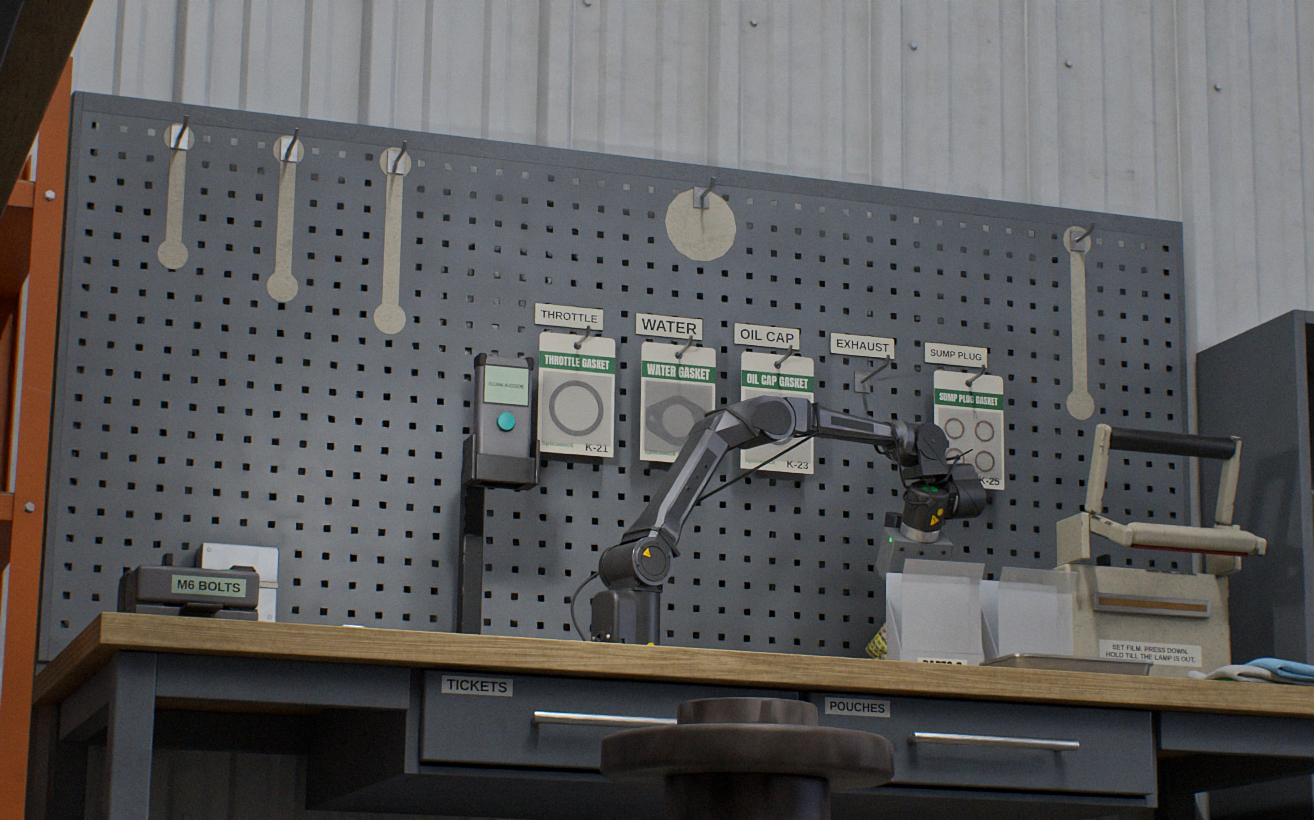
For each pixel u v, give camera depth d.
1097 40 4.520
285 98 4.060
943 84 4.411
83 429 3.810
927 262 4.281
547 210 4.097
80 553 3.773
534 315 4.056
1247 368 4.281
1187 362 4.453
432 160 4.055
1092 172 4.465
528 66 4.195
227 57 4.044
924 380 4.238
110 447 3.816
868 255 4.251
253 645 3.226
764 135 4.298
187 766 3.814
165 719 3.752
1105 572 4.034
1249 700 3.631
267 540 3.860
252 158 3.968
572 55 4.220
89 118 3.903
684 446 3.745
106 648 3.208
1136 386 4.354
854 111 4.357
